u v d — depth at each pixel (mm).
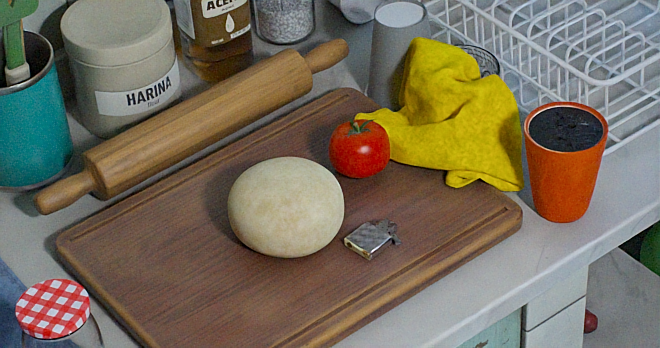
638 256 2628
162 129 1584
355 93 1669
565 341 1637
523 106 1664
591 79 1489
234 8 1683
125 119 1639
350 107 1650
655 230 2243
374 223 1489
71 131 1681
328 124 1629
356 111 1644
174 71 1652
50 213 1541
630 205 1526
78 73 1620
